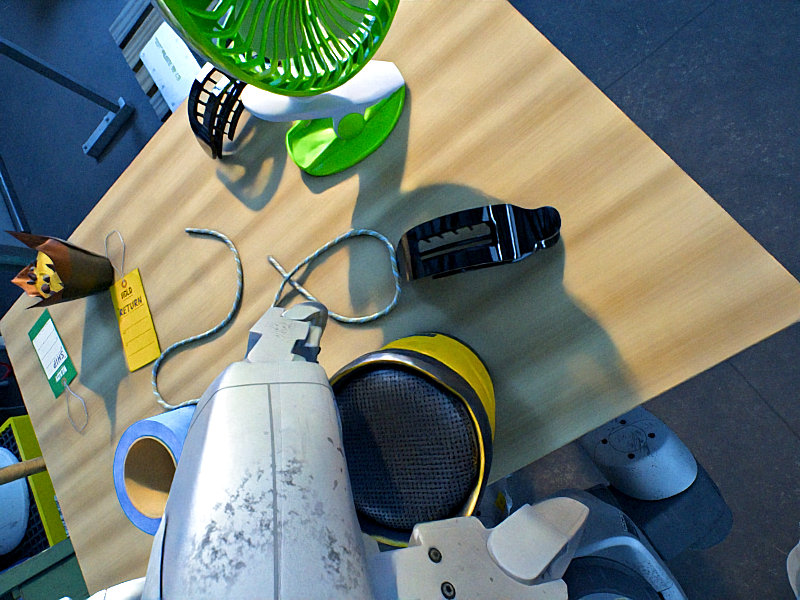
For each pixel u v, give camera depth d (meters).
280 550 0.051
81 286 0.354
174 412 0.315
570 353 0.228
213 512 0.052
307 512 0.057
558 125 0.235
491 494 0.417
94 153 1.697
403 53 0.277
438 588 0.069
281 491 0.058
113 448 0.380
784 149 0.818
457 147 0.259
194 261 0.348
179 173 0.360
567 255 0.230
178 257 0.356
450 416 0.137
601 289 0.223
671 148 0.895
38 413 0.430
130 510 0.299
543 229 0.201
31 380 0.438
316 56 0.226
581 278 0.227
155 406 0.360
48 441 0.421
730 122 0.855
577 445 0.944
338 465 0.068
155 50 1.296
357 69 0.212
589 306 0.225
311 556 0.052
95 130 1.655
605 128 0.225
